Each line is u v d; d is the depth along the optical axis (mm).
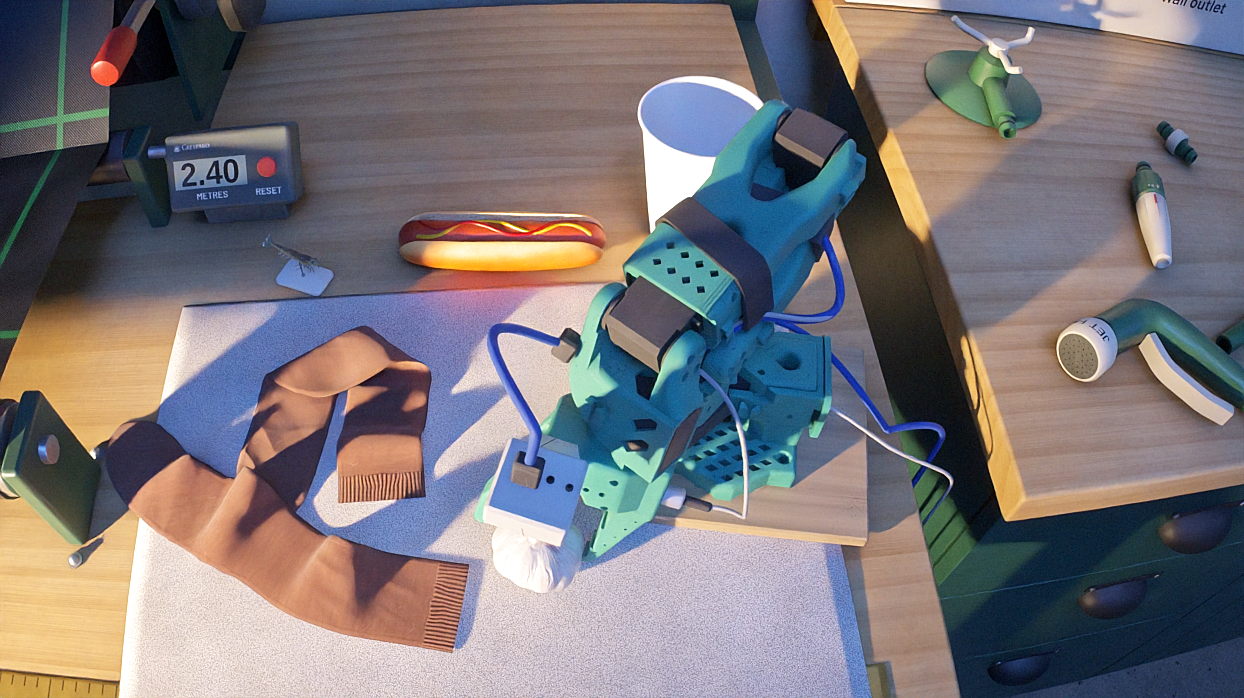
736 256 399
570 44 838
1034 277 644
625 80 807
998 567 692
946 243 659
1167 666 1314
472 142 749
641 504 451
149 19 660
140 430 552
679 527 534
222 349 596
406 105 776
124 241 656
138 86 959
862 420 571
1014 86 771
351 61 816
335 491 537
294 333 607
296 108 773
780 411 510
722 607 505
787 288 444
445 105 777
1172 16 855
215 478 532
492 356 356
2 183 570
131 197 686
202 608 485
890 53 806
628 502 446
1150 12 852
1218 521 658
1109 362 562
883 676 482
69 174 575
